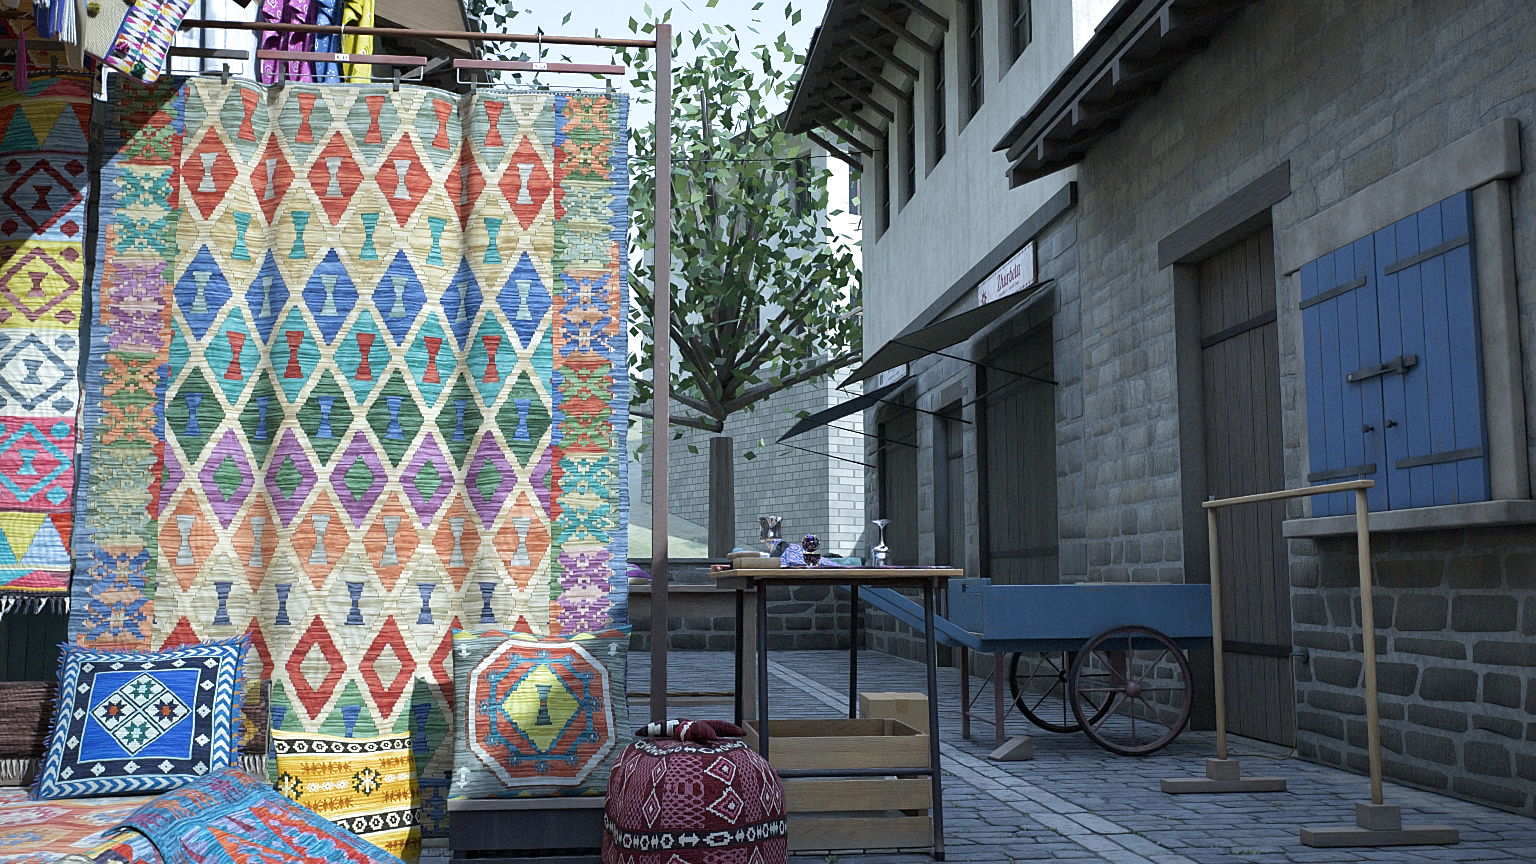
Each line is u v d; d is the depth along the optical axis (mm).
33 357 3148
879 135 13763
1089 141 7604
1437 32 4438
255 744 2921
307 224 3264
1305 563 5243
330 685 3140
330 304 3246
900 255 12844
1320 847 3499
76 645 3098
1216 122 6069
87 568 3120
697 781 2633
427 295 3295
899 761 3455
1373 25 4814
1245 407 6037
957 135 10730
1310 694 5194
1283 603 5678
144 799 2673
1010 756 5226
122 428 3163
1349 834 3501
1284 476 5681
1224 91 5994
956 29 10802
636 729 6412
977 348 10043
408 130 3323
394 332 3258
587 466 3282
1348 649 4929
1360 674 4852
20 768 2861
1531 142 3973
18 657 4508
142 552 3135
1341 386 4859
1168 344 6573
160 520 3147
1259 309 5917
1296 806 4151
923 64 11965
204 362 3195
